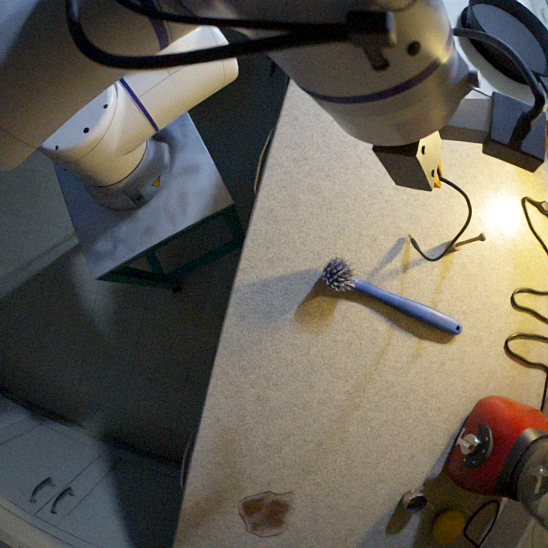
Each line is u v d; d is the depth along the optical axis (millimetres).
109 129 488
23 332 1453
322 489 534
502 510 524
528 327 546
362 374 543
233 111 1502
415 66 139
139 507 975
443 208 556
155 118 540
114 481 1077
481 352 545
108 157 540
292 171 559
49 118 181
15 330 1453
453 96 171
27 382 1441
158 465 1298
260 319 547
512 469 390
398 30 119
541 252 553
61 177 751
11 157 182
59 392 1440
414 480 534
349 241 553
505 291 550
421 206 556
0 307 1458
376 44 112
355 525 529
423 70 143
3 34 130
